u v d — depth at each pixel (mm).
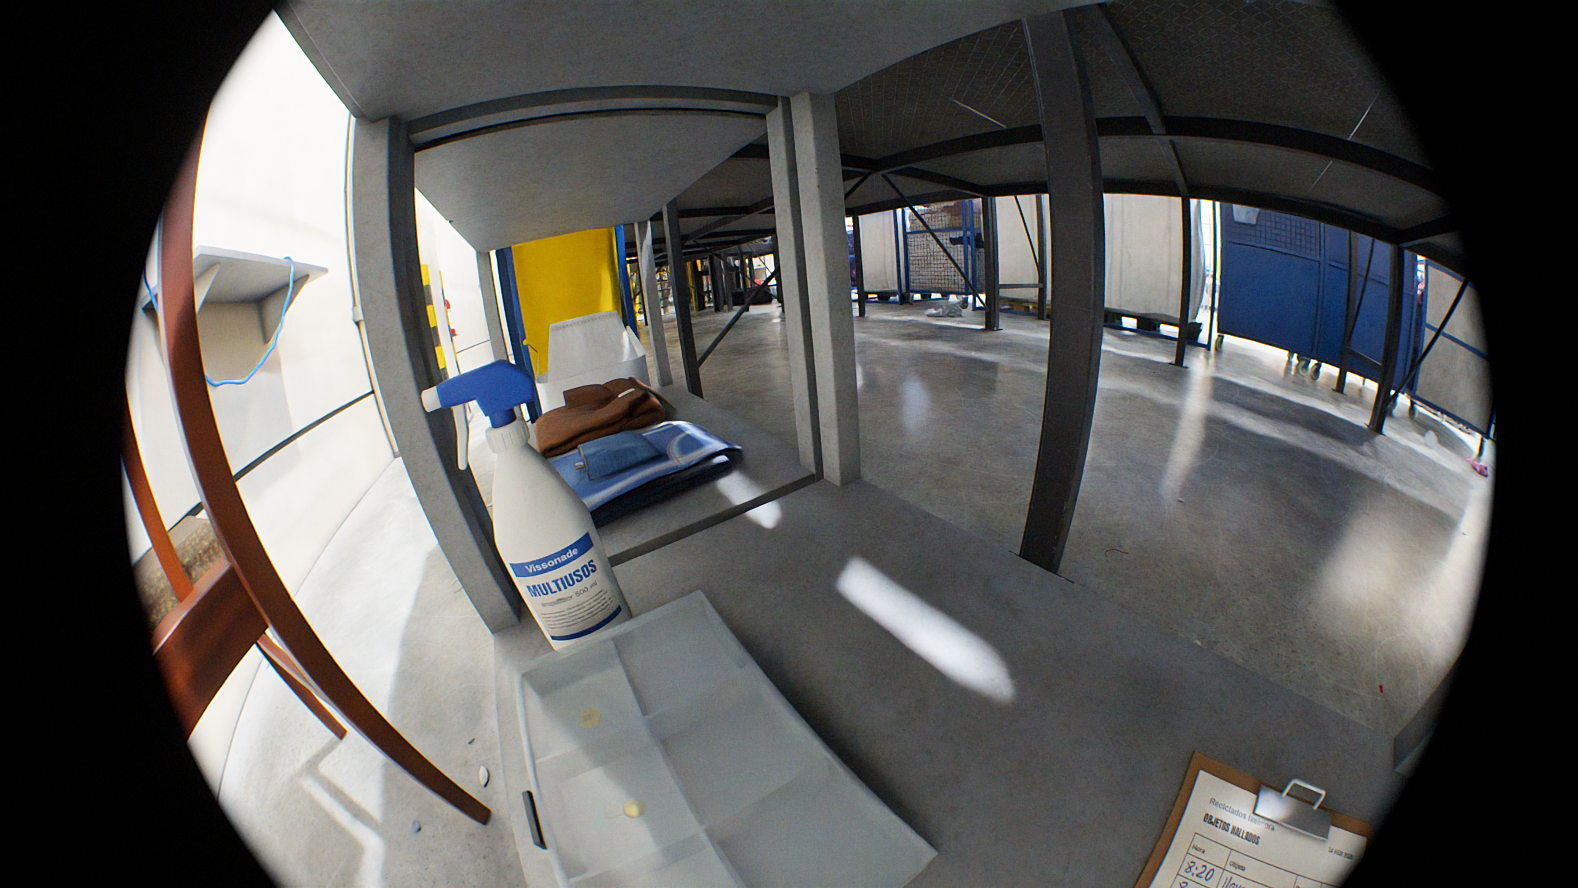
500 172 373
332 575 627
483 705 415
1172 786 135
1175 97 625
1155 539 623
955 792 189
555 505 280
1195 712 175
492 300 845
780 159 448
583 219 809
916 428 1259
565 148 381
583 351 1134
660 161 542
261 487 448
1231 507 637
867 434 1249
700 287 7909
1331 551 380
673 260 1484
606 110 339
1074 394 390
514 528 260
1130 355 2076
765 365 2291
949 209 4118
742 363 2412
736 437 774
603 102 305
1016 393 1501
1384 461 498
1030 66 755
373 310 196
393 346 217
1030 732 216
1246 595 419
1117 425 1136
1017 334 2757
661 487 579
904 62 848
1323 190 559
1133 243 2619
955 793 188
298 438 694
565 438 776
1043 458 446
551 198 570
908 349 2392
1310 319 1423
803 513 516
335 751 222
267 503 467
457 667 470
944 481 946
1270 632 332
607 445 592
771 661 310
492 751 348
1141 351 2189
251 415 425
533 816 138
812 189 423
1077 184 302
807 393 567
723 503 554
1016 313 3825
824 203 426
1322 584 336
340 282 1032
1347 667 178
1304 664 246
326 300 911
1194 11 239
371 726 165
